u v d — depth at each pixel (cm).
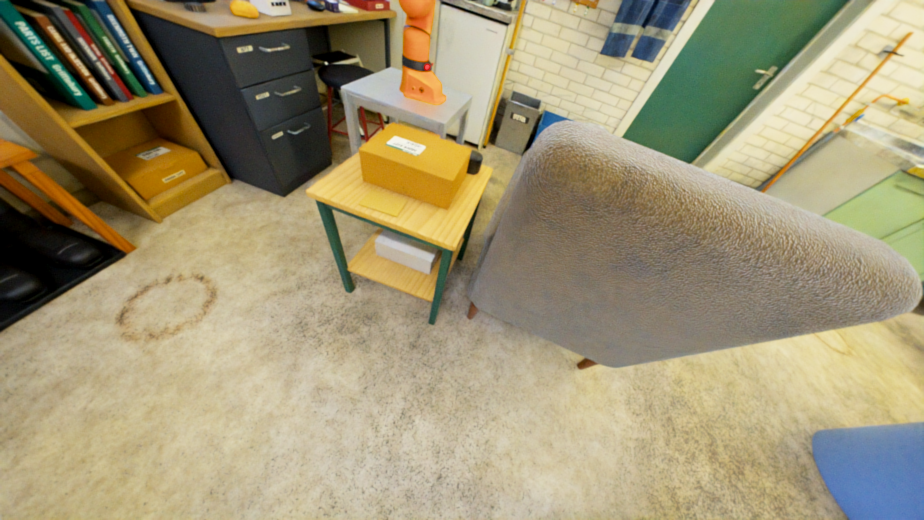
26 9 69.2
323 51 183.5
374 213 66.4
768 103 183.1
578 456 88.2
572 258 50.3
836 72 162.6
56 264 87.6
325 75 130.0
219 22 83.0
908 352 168.8
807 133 188.0
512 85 221.7
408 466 76.8
